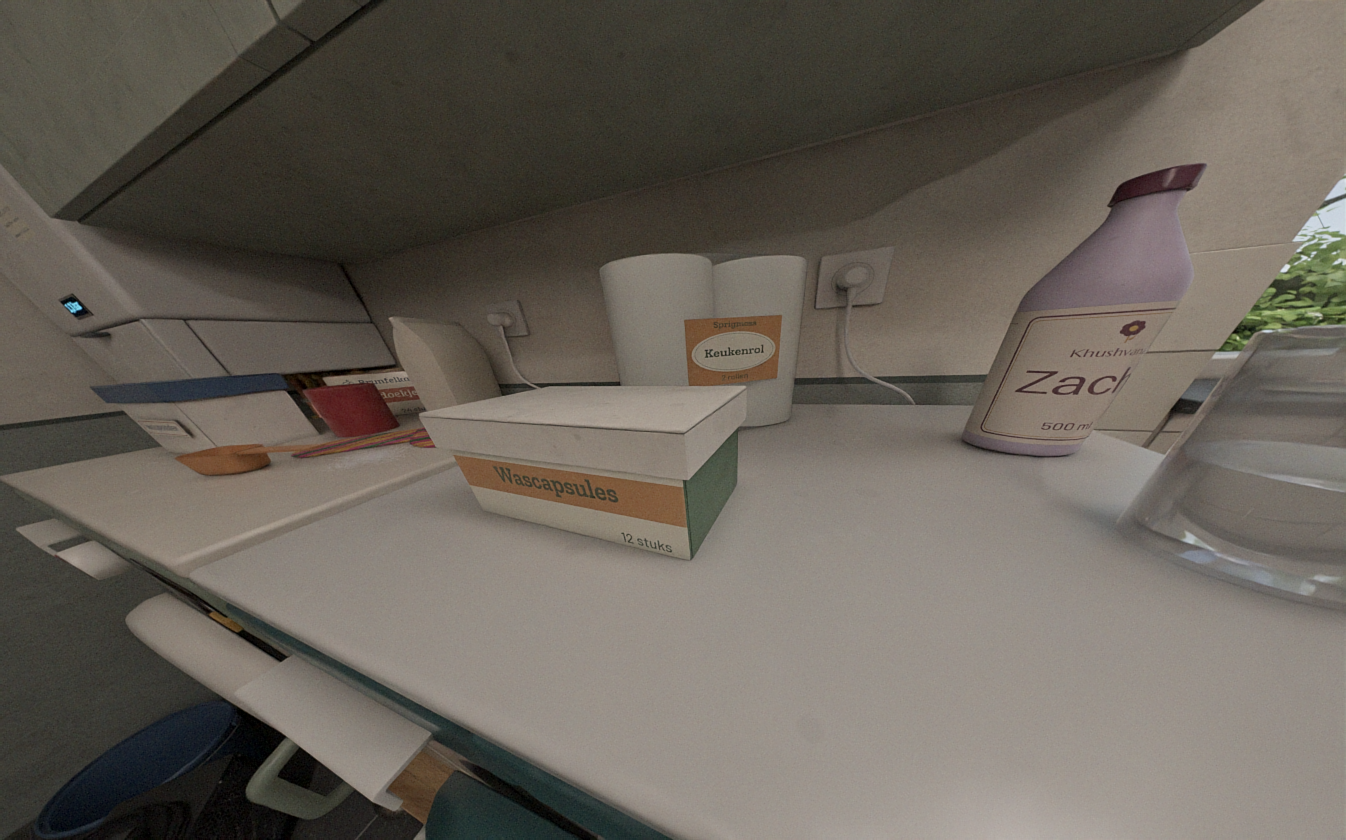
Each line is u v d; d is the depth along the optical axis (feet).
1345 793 0.239
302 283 2.203
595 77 0.852
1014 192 1.141
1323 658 0.329
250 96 0.842
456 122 0.982
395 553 0.614
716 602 0.450
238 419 1.427
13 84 1.066
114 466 1.351
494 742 0.330
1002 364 0.826
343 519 0.760
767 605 0.439
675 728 0.307
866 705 0.315
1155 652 0.345
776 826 0.242
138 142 0.983
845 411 1.427
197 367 1.851
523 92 0.885
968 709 0.306
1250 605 0.391
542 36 0.730
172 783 2.096
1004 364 0.820
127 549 0.817
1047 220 1.150
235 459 1.108
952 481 0.742
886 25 0.761
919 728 0.295
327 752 0.481
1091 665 0.337
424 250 2.098
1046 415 0.781
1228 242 1.047
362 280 2.424
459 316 2.292
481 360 2.004
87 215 1.398
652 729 0.308
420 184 1.320
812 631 0.396
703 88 0.915
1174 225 0.607
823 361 1.644
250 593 0.532
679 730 0.305
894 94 0.991
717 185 1.412
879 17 0.740
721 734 0.300
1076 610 0.400
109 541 0.868
